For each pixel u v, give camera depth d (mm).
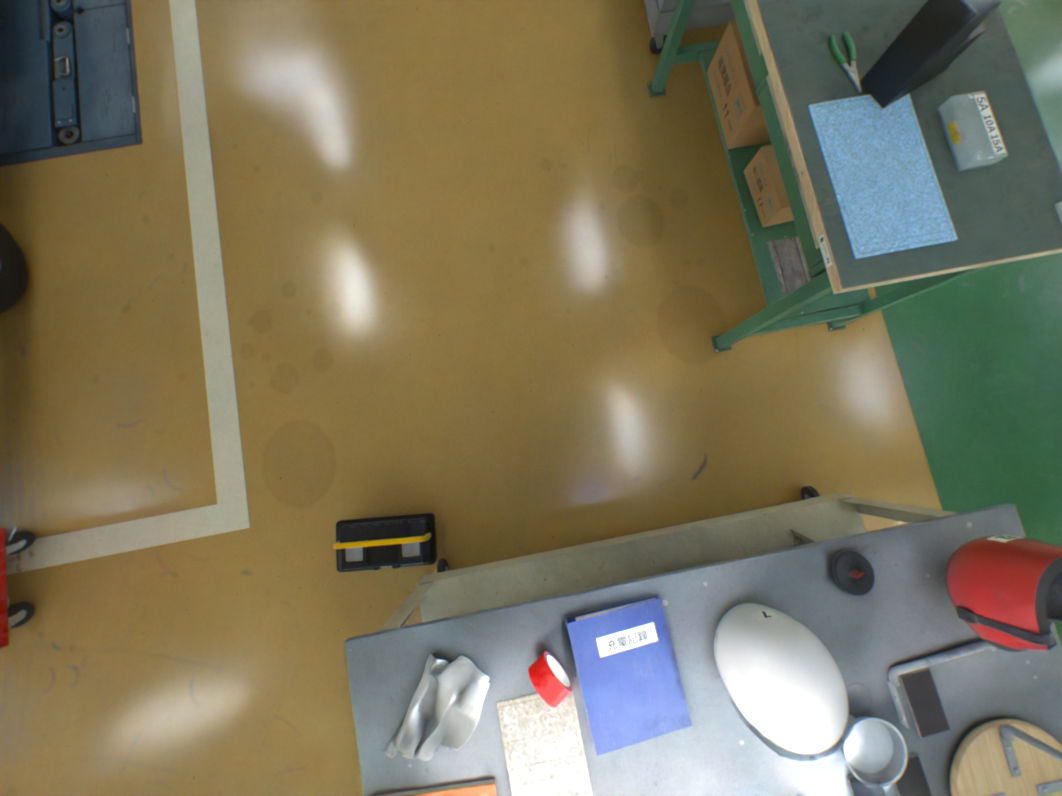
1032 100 1104
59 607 1671
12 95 1955
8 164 1910
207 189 1904
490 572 1479
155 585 1686
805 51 1116
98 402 1777
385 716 963
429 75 1991
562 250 1885
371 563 1545
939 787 955
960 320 1860
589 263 1878
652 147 1954
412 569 1703
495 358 1819
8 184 1899
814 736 765
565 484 1753
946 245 1050
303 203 1901
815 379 1821
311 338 1822
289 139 1941
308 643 1664
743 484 1760
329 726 1626
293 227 1886
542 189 1922
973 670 988
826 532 1508
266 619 1673
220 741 1615
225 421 1771
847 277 1036
